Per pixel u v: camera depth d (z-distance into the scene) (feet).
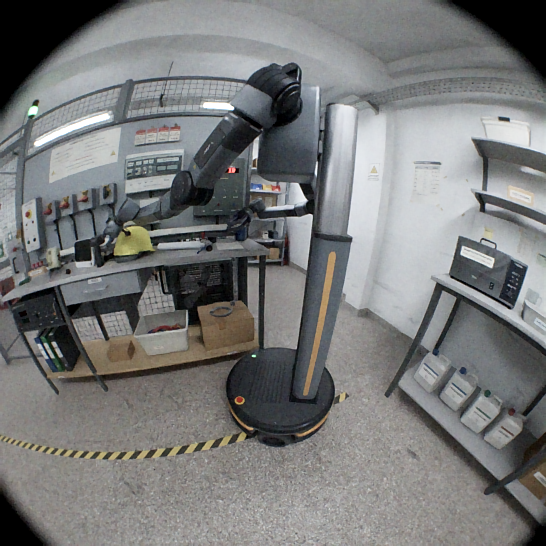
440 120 2.754
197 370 4.281
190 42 1.264
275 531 1.463
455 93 1.784
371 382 4.319
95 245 2.115
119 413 2.689
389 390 3.790
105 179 2.426
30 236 1.565
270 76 0.738
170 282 4.636
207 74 4.014
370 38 1.641
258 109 0.920
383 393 3.987
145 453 2.181
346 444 2.897
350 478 2.276
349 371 4.668
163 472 1.993
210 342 4.020
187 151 3.058
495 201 2.156
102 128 1.746
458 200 3.385
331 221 1.756
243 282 4.976
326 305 2.105
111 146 2.121
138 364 3.335
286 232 12.487
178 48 1.343
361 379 4.417
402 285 5.718
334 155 1.460
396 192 5.133
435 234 4.321
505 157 1.535
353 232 7.329
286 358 3.803
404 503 1.643
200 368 4.355
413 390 3.476
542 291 1.617
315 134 1.286
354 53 2.345
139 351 3.679
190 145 3.016
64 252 2.421
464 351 3.858
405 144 4.170
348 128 1.309
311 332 2.282
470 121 1.983
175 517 1.351
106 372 2.893
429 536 0.877
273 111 1.003
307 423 2.540
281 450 2.792
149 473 1.879
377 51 2.173
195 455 2.455
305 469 2.474
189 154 3.113
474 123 1.916
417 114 3.269
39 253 2.004
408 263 5.375
